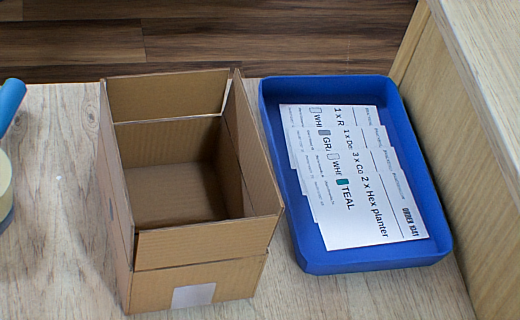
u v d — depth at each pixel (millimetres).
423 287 1082
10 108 1089
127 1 2620
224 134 1069
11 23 2483
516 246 974
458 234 1111
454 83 1104
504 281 1002
